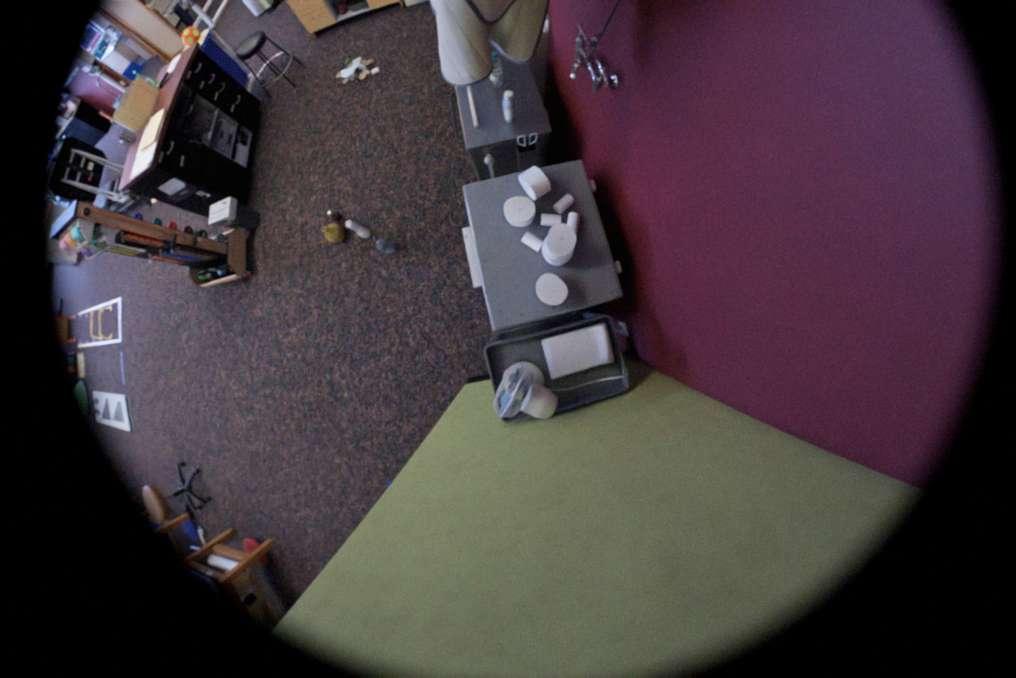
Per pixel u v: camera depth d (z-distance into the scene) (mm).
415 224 2051
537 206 1141
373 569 289
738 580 168
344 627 158
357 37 2586
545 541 357
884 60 170
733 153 499
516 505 480
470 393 1462
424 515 466
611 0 752
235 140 1924
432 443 873
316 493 1487
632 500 414
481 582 273
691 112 594
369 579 264
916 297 179
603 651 133
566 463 618
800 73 298
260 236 2021
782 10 281
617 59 856
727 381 627
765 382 483
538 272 1077
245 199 2079
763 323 488
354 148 2217
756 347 513
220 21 3013
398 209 2079
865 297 258
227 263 1666
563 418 910
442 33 564
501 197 1150
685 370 860
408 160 2181
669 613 161
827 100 269
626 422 754
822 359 336
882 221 225
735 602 140
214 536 1169
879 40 166
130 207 2088
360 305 1899
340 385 1744
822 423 318
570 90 1429
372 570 286
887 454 180
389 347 1829
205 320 1807
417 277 1955
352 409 1702
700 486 383
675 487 409
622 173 1084
